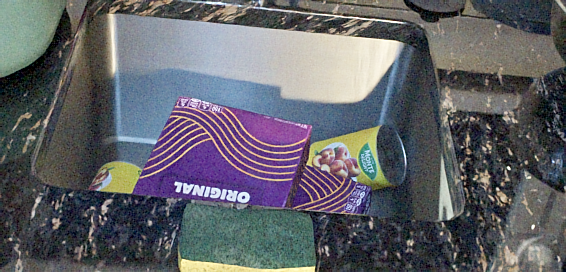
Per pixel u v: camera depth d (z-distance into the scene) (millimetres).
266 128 1024
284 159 1004
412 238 819
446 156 939
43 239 773
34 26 918
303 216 786
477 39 1096
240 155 1003
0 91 924
